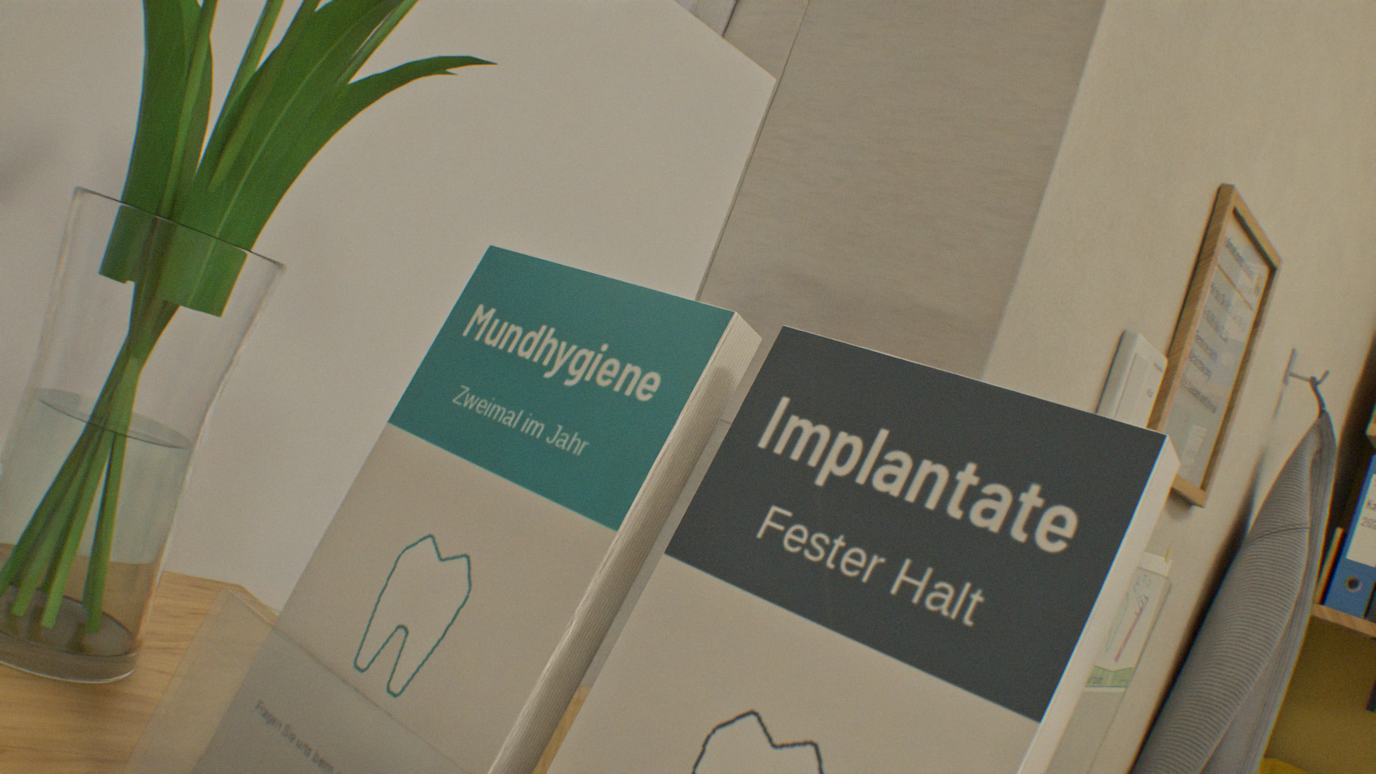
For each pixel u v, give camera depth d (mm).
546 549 304
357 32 454
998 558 241
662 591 280
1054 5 1240
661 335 317
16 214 696
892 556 254
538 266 354
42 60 684
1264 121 1608
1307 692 2455
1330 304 2052
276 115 464
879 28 1388
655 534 306
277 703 330
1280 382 1924
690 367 307
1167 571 1723
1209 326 1587
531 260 357
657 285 1106
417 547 328
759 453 284
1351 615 2175
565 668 293
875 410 272
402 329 922
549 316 342
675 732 261
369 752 304
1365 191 2077
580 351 329
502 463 326
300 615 341
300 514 895
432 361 360
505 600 303
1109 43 1224
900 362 275
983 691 230
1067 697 228
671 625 274
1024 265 1195
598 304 334
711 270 1456
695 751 256
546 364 334
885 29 1381
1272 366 1871
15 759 371
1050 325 1265
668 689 267
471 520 322
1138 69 1286
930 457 260
